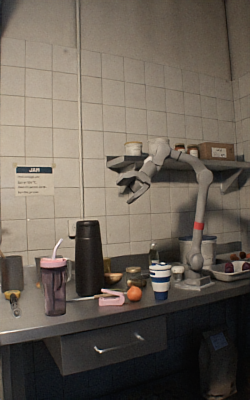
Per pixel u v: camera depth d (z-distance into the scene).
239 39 2.250
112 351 1.092
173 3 2.130
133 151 1.732
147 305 1.164
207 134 2.199
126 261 1.848
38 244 1.647
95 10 1.855
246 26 2.181
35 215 1.647
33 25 1.680
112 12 1.907
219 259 1.869
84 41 1.814
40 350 1.621
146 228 1.943
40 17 1.699
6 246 1.573
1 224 1.567
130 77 1.940
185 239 1.791
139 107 1.959
